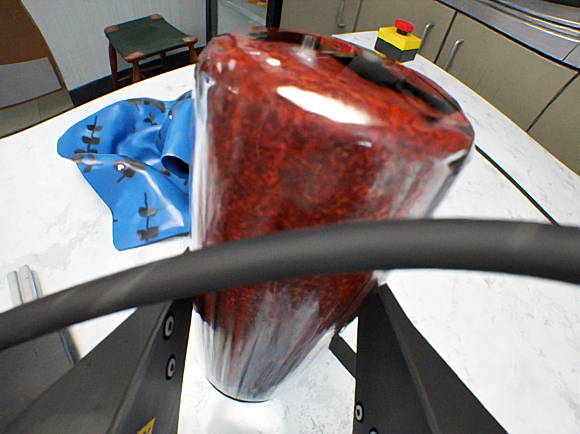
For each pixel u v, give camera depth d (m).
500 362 0.228
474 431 0.050
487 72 0.594
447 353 0.232
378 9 0.744
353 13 0.820
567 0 0.613
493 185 0.372
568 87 0.471
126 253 0.251
